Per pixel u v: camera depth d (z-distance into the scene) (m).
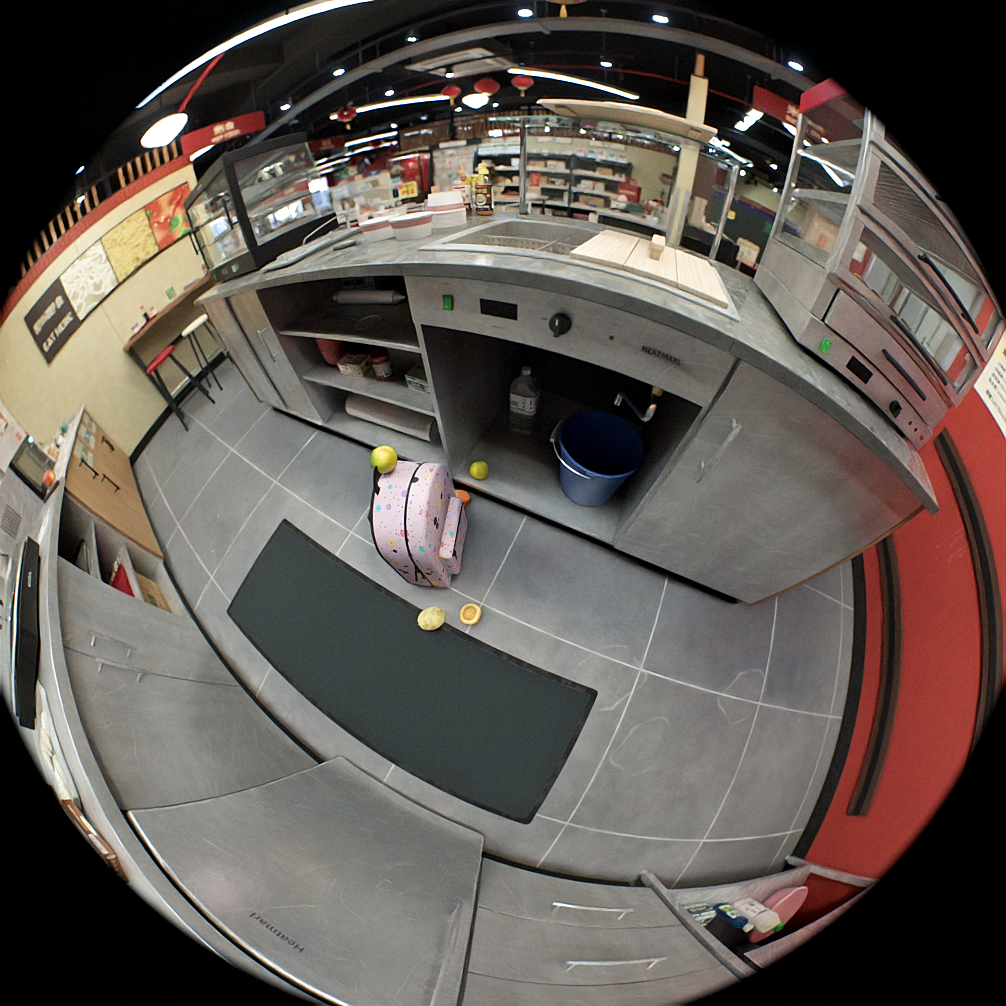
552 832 0.603
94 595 0.296
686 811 0.578
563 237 0.572
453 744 0.781
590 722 0.815
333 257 0.553
